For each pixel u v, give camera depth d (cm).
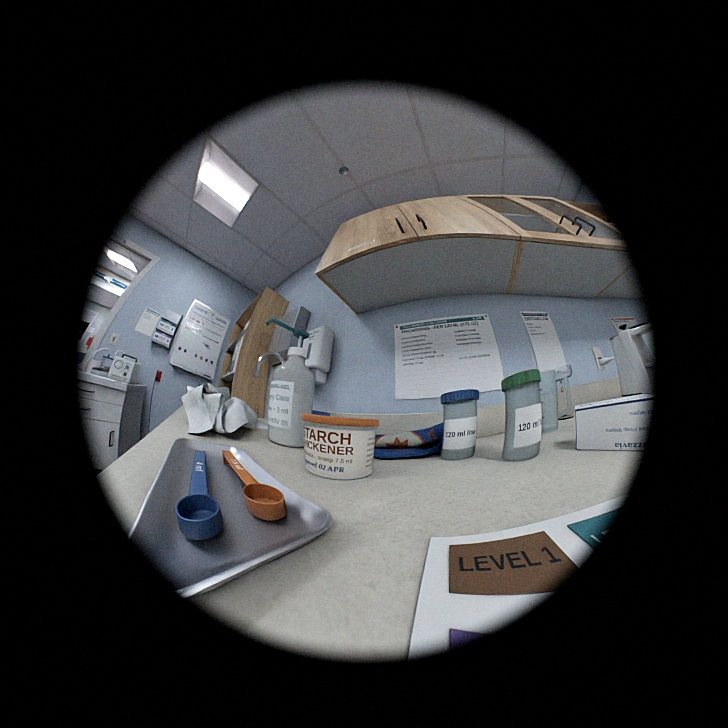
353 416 60.5
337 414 64.1
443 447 23.6
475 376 44.8
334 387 71.4
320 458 16.1
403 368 58.6
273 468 14.1
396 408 56.0
